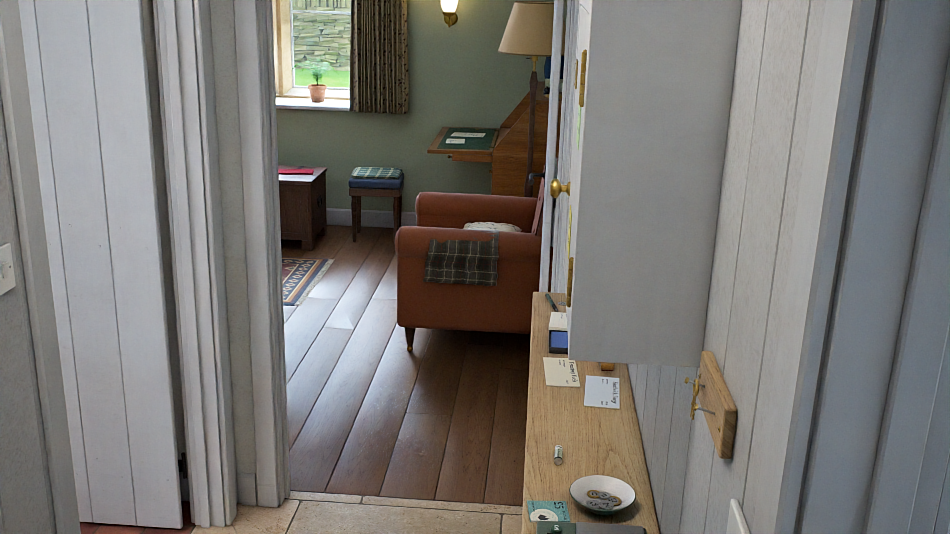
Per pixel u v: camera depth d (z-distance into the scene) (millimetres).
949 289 655
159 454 2974
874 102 632
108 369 2895
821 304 686
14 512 1803
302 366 4330
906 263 664
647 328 1192
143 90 2616
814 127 697
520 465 3526
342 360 4408
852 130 647
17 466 1805
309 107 6397
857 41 628
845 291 674
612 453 1708
